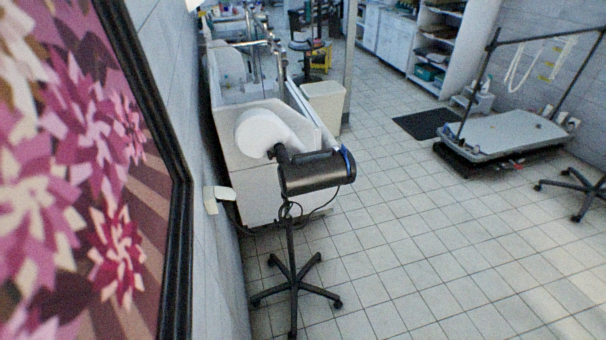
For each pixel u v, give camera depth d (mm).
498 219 2340
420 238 2233
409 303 1848
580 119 2807
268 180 1720
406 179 2771
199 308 695
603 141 2666
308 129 1571
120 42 487
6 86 229
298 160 1105
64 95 307
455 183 2694
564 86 2881
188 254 559
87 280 279
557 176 2700
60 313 235
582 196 2489
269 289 1833
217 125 1407
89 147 335
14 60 244
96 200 325
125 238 375
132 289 364
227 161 1557
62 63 316
